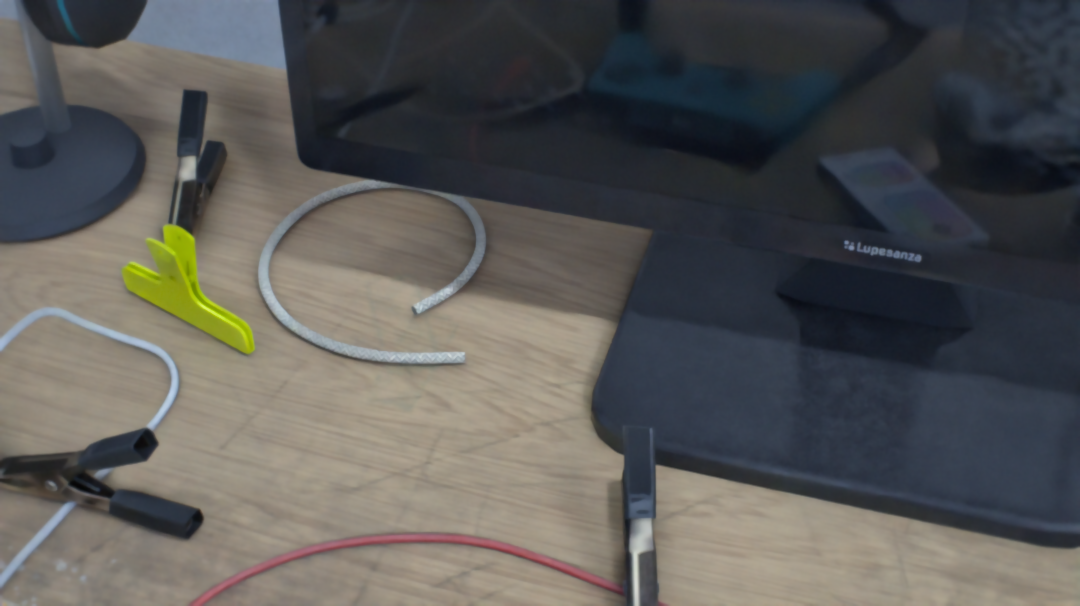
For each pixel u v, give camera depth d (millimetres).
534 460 669
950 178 589
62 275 768
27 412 696
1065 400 674
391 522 644
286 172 830
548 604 610
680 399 678
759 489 654
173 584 621
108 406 698
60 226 786
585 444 676
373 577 622
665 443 659
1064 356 694
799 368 691
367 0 618
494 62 619
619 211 649
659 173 629
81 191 799
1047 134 565
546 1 593
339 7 624
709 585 616
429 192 811
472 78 627
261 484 661
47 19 711
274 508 651
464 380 707
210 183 810
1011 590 612
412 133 654
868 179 601
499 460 669
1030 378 684
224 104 881
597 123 622
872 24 558
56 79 819
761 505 647
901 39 559
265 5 949
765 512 645
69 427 689
